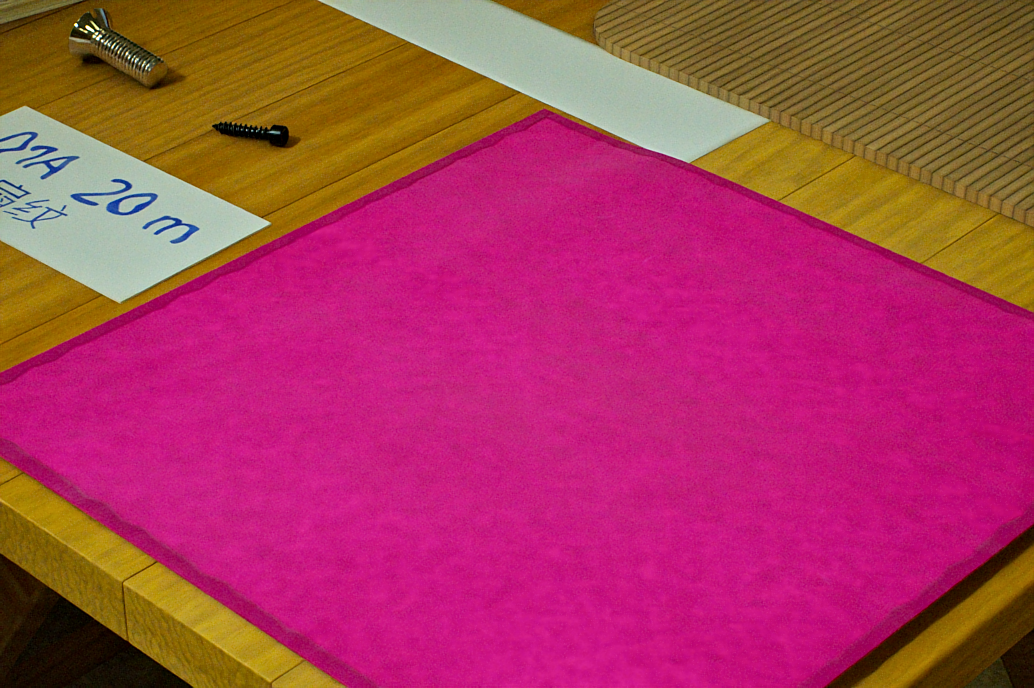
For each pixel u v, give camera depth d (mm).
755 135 712
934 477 562
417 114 722
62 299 634
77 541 548
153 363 606
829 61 744
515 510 551
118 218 668
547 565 534
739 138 710
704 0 780
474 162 695
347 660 512
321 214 672
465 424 580
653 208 667
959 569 534
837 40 756
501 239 652
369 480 560
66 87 736
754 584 529
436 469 564
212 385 594
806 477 562
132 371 603
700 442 574
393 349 607
